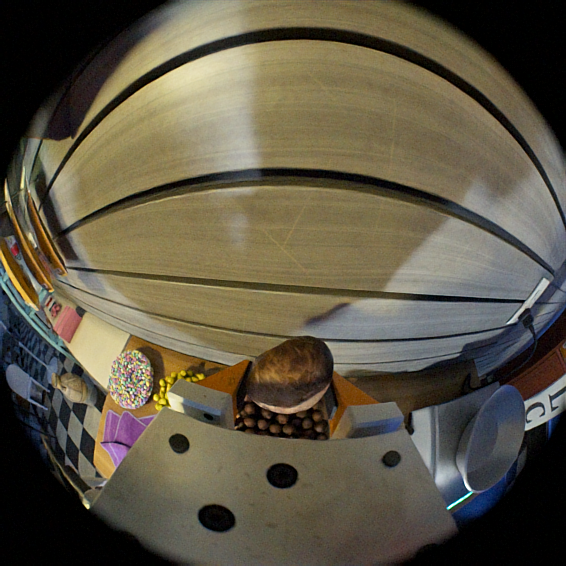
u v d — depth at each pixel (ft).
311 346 0.234
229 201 0.271
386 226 0.270
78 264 0.474
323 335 0.553
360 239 0.298
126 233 0.329
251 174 0.267
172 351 1.091
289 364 0.209
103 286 0.564
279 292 0.427
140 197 0.294
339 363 0.762
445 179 0.181
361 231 0.286
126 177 0.221
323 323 0.501
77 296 0.877
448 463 0.263
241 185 0.259
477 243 0.239
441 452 0.335
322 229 0.294
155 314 0.652
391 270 0.337
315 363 0.220
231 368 0.263
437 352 0.653
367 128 0.165
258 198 0.265
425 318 0.448
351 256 0.327
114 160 0.186
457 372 0.860
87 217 0.319
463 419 0.416
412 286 0.361
